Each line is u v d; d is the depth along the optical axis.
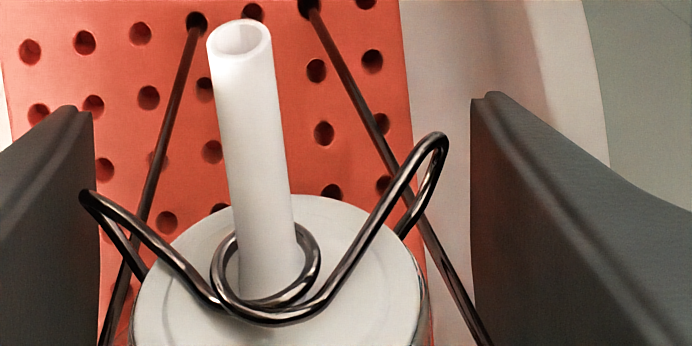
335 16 0.133
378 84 0.134
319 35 0.127
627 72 0.144
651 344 0.062
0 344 0.077
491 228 0.099
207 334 0.086
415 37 0.141
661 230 0.075
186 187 0.134
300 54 0.133
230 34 0.080
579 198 0.081
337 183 0.135
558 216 0.080
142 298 0.089
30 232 0.085
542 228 0.083
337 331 0.085
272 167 0.081
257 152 0.080
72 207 0.098
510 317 0.093
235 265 0.090
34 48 0.137
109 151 0.133
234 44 0.080
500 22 0.131
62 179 0.095
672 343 0.061
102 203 0.095
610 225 0.076
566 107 0.122
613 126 0.145
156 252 0.091
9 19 0.131
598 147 0.123
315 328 0.085
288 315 0.083
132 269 0.098
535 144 0.093
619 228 0.076
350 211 0.094
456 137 0.142
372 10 0.133
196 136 0.134
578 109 0.122
